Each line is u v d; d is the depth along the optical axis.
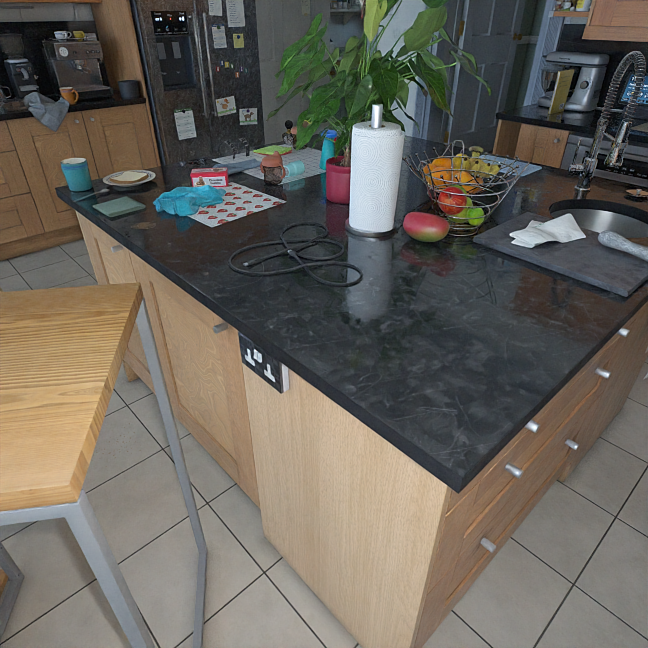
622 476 1.754
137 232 1.358
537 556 1.499
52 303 0.891
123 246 1.480
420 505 0.816
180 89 3.387
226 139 3.810
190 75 3.463
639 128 2.522
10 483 0.556
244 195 1.621
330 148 1.832
